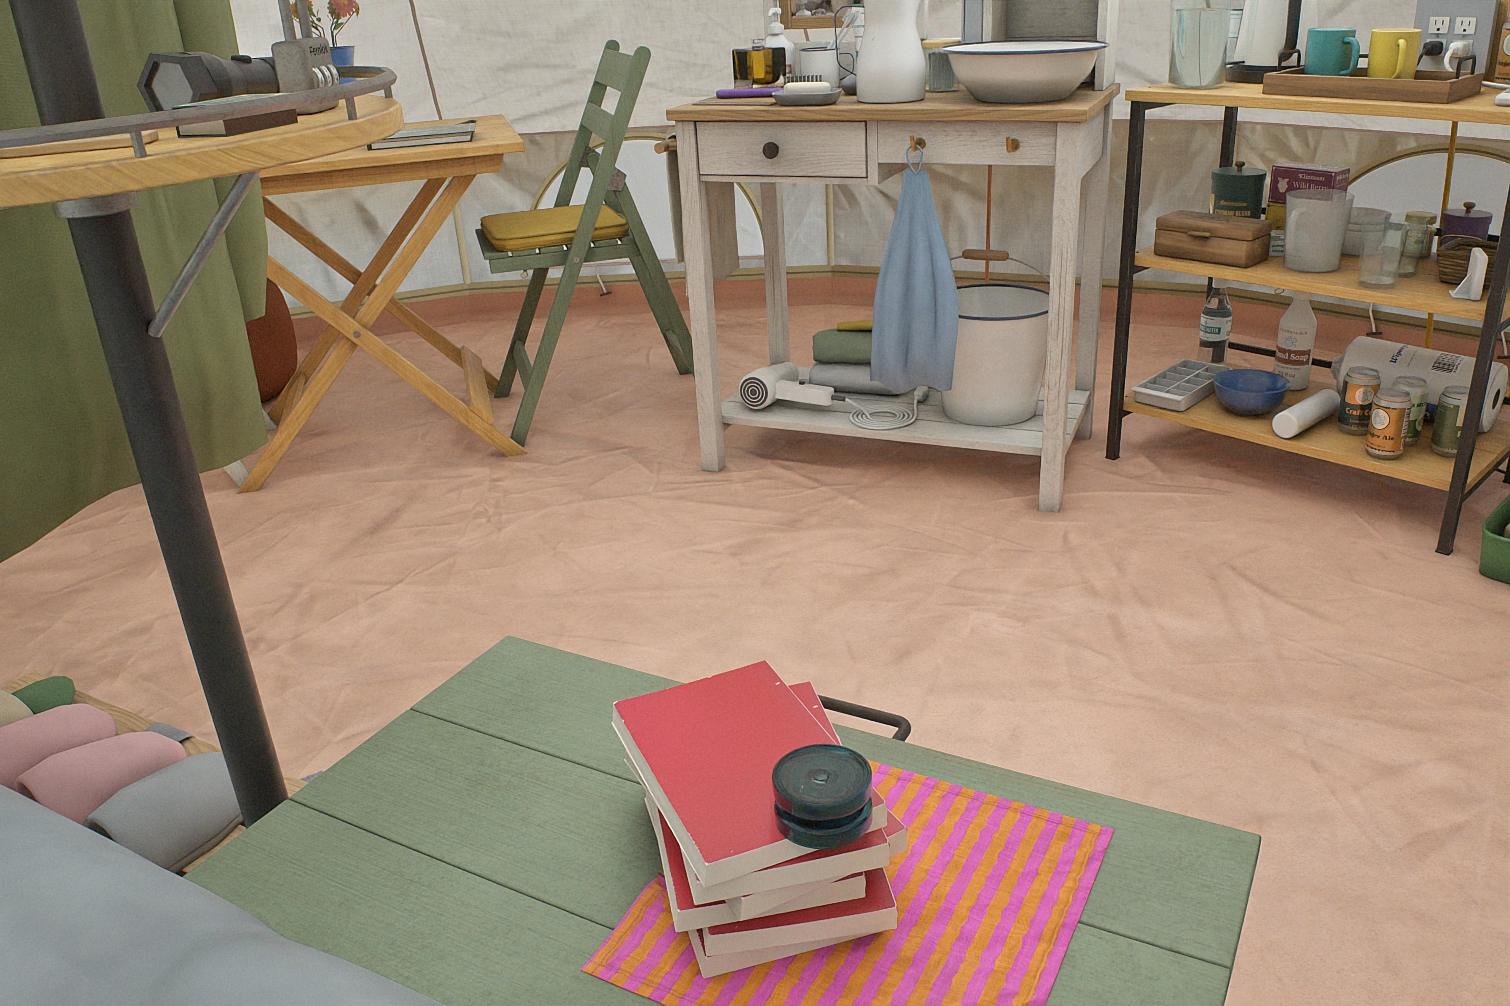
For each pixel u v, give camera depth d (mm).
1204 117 3097
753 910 667
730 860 644
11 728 1284
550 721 941
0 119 877
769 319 2781
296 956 488
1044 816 807
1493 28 2024
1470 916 1274
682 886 693
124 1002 463
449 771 887
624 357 3323
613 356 3336
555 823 827
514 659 1030
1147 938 702
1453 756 1531
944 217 3510
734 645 1884
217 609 841
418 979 700
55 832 562
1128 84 3025
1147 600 1947
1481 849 1370
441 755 906
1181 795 1494
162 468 788
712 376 2445
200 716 1764
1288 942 1259
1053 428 2199
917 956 698
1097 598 1961
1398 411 2060
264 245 1154
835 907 694
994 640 1858
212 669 855
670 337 3040
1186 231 2244
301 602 2085
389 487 2544
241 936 501
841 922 689
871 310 3643
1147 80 2995
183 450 795
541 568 2161
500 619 1996
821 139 2149
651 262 2660
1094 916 721
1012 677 1762
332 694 1805
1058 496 2251
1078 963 687
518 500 2448
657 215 3632
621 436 2757
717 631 1927
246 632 1994
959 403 2386
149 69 687
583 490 2478
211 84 696
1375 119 2795
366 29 2971
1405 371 2237
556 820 830
